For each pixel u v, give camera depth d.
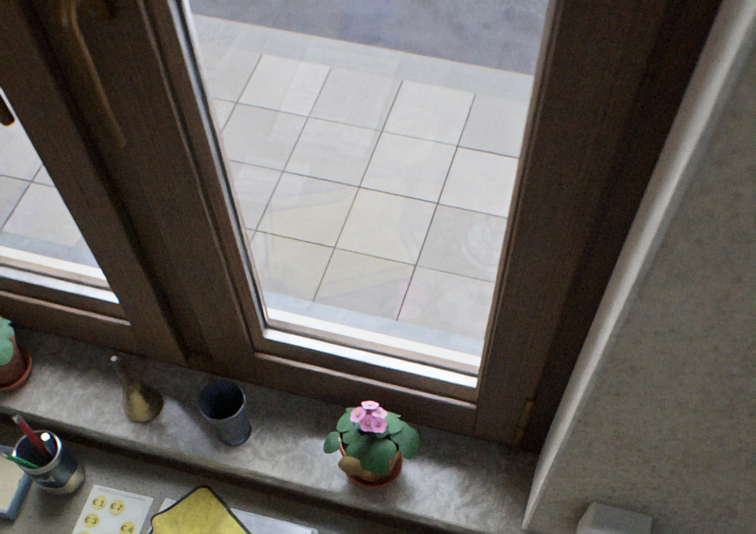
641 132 0.569
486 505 1.046
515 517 1.039
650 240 0.508
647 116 0.556
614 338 0.608
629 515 0.881
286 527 1.091
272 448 1.087
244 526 1.089
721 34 0.439
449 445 1.085
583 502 0.898
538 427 1.008
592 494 0.872
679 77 0.523
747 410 0.644
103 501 1.138
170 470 1.160
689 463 0.749
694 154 0.438
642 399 0.673
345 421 0.988
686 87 0.528
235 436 1.066
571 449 0.791
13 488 1.144
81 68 0.573
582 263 0.711
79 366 1.149
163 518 1.109
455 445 1.085
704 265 0.511
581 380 0.732
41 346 1.165
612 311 0.623
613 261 0.697
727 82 0.394
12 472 1.155
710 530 0.870
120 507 1.134
